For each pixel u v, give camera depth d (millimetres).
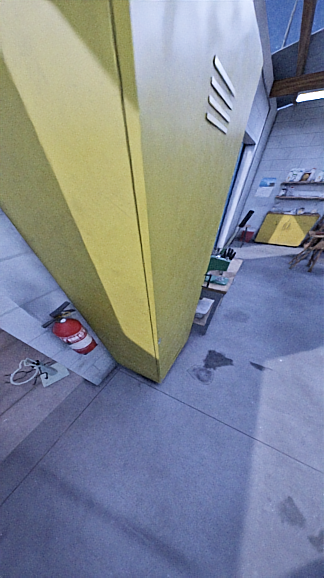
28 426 1117
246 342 1687
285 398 1254
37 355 1570
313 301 2249
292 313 2049
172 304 609
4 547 749
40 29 159
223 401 1238
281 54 1694
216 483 904
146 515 819
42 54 172
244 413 1174
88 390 1307
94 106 185
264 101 1962
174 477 923
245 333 1785
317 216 3376
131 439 1059
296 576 691
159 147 221
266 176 3490
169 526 792
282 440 1052
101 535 773
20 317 582
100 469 950
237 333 1786
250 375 1402
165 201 287
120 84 165
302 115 2758
